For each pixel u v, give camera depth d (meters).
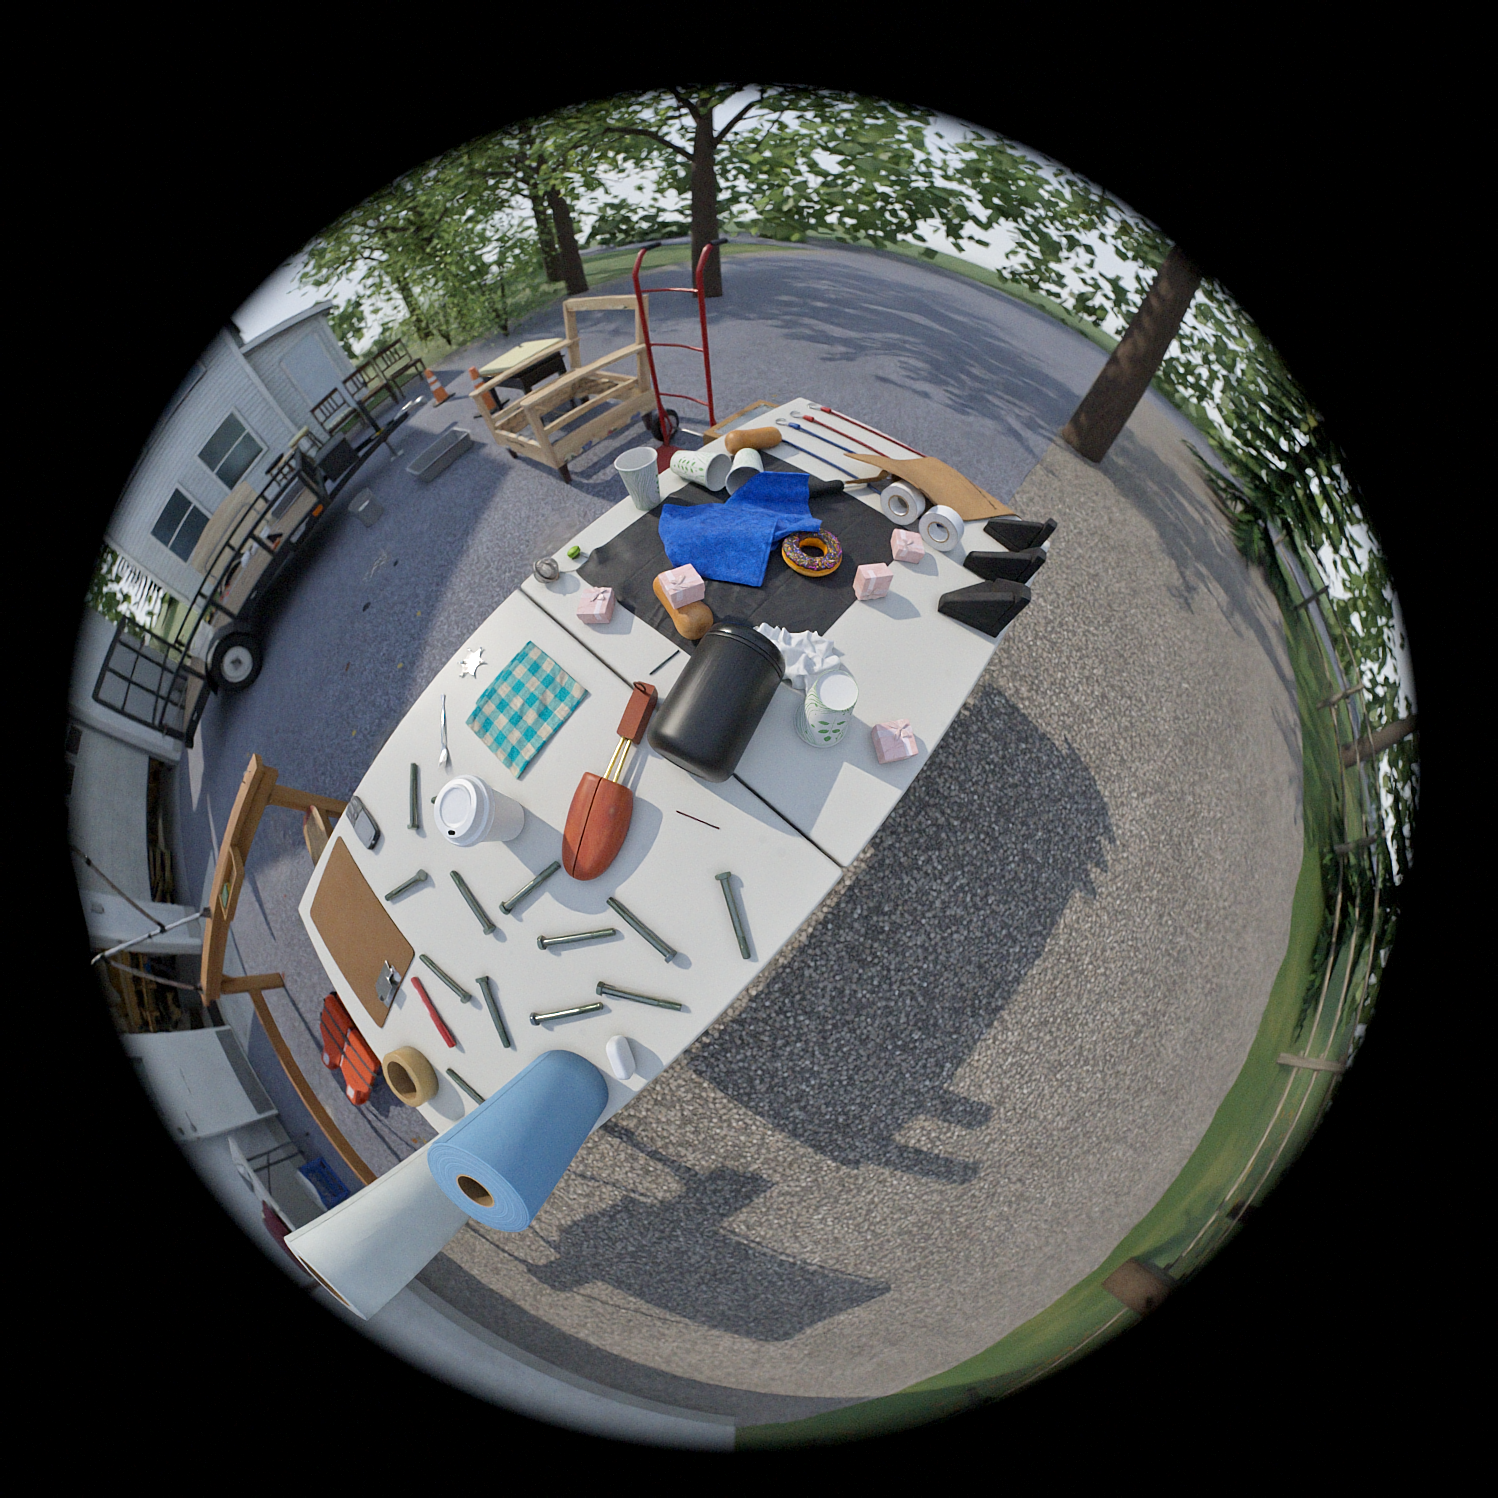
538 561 0.597
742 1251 0.840
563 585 0.626
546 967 0.482
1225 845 1.149
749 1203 0.922
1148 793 1.245
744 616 0.598
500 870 0.514
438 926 0.492
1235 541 1.939
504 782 0.545
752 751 0.549
